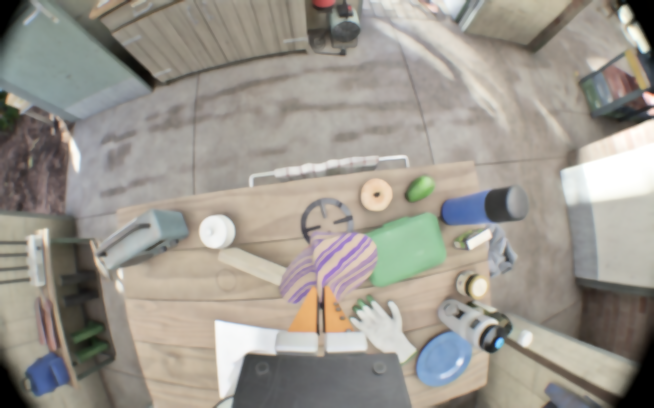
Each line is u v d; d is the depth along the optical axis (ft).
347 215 1.966
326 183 2.011
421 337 1.833
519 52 4.970
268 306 1.884
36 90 2.801
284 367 0.281
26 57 1.906
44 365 2.048
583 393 1.293
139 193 4.487
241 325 1.836
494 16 4.164
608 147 3.150
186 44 3.677
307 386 0.254
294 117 4.651
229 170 4.525
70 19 1.913
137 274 1.913
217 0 2.886
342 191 2.002
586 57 5.130
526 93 4.774
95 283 4.188
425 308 1.867
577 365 1.627
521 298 4.118
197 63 4.317
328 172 2.532
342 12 3.977
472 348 1.800
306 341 0.340
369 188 1.919
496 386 3.210
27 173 4.625
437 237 1.706
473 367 1.769
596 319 3.371
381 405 0.224
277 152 4.560
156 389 1.742
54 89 3.121
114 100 4.509
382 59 4.833
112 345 3.950
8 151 4.497
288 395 0.241
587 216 3.667
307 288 0.589
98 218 4.419
